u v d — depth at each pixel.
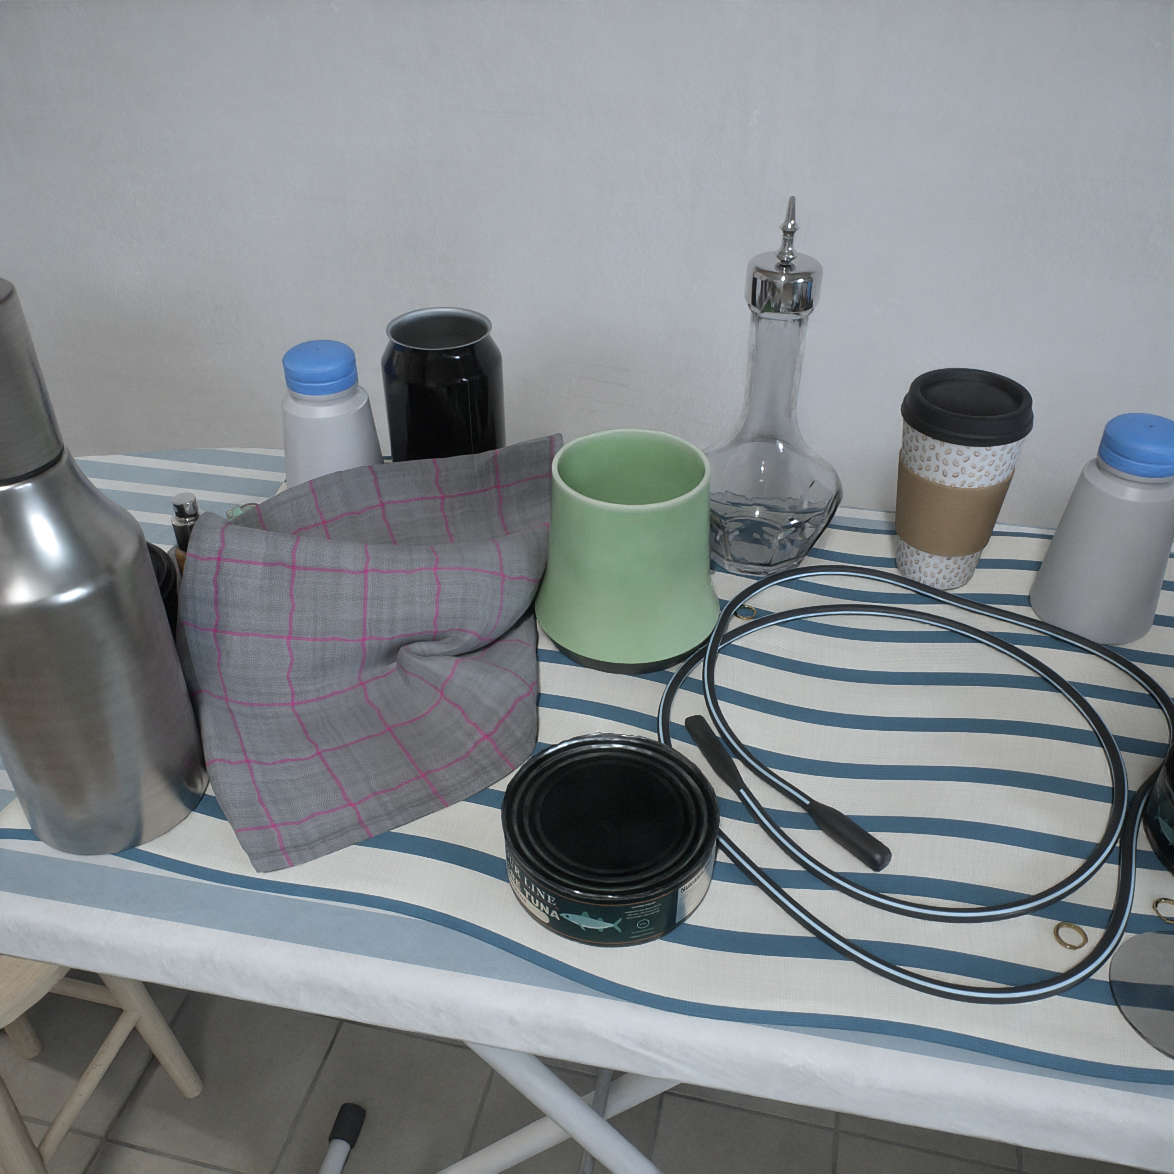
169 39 0.757
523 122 0.735
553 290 0.799
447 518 0.628
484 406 0.604
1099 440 0.770
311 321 0.859
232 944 0.429
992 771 0.501
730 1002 0.406
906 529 0.595
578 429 0.860
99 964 0.446
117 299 0.888
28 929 0.443
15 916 0.442
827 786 0.493
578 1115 0.746
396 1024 0.429
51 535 0.387
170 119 0.790
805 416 0.811
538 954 0.422
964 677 0.553
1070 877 0.446
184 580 0.505
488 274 0.803
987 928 0.433
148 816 0.458
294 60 0.746
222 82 0.766
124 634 0.414
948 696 0.541
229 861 0.457
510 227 0.779
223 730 0.482
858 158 0.701
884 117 0.683
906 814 0.480
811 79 0.681
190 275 0.860
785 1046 0.396
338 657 0.522
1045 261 0.711
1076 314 0.725
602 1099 0.809
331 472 0.611
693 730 0.511
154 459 0.724
